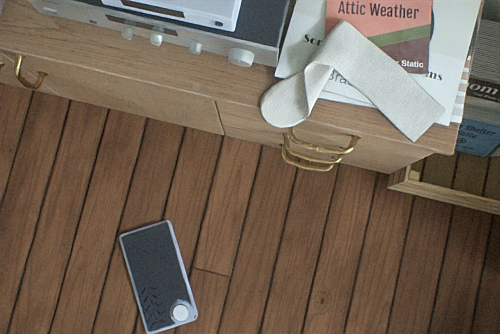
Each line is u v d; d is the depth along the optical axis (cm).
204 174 174.7
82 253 172.0
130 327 169.8
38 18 109.3
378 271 171.8
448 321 170.3
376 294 171.1
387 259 172.2
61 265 171.6
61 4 100.4
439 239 172.9
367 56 106.9
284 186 174.4
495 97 152.6
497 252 172.5
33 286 170.9
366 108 107.7
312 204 173.8
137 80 108.3
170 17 97.1
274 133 135.5
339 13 108.1
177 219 173.2
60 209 173.3
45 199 173.7
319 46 106.5
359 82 106.8
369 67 106.7
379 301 170.9
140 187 174.1
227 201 173.8
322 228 173.1
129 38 105.3
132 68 108.3
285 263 171.9
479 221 173.5
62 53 108.6
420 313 170.6
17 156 175.0
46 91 153.2
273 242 172.6
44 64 120.1
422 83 107.3
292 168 175.0
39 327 169.7
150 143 175.6
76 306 170.4
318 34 108.2
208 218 173.2
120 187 174.2
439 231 173.1
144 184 174.2
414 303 170.9
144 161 175.0
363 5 108.3
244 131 142.3
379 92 106.6
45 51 108.6
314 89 105.8
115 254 172.0
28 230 172.7
